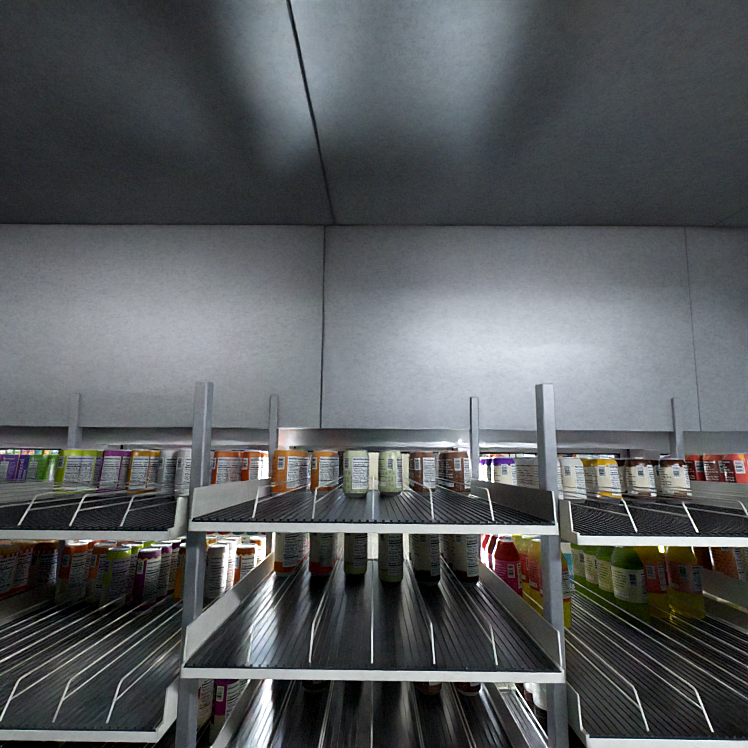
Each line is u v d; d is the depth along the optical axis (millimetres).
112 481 1058
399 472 1050
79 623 924
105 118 781
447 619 753
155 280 1197
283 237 1208
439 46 624
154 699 636
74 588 1050
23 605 973
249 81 692
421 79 685
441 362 1163
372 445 1248
